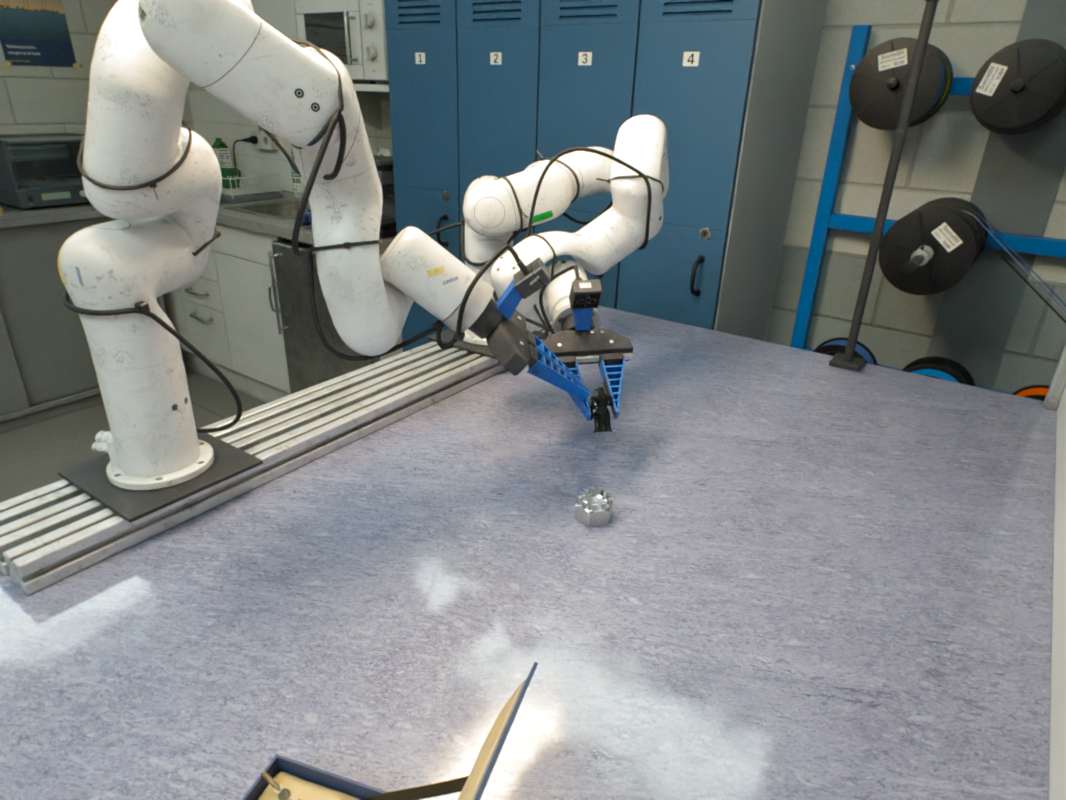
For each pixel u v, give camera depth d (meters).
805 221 2.113
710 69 1.639
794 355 1.514
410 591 0.772
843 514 0.941
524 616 0.741
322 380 2.844
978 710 0.644
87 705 0.621
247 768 0.568
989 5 1.702
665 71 1.703
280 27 2.723
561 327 1.097
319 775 0.509
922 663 0.696
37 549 0.766
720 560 0.840
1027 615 0.766
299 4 2.513
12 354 2.944
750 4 1.545
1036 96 1.498
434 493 0.959
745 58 1.586
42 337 3.042
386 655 0.685
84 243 0.748
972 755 0.600
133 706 0.621
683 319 1.889
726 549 0.861
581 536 0.877
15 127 3.229
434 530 0.879
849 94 1.705
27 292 2.950
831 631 0.734
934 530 0.912
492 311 0.880
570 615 0.744
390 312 0.817
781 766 0.584
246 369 3.254
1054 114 1.567
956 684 0.672
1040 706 0.651
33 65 3.221
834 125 1.922
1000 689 0.668
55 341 3.087
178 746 0.585
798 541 0.881
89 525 0.806
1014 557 0.863
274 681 0.651
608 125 1.837
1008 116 1.537
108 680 0.647
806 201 2.093
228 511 0.905
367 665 0.672
